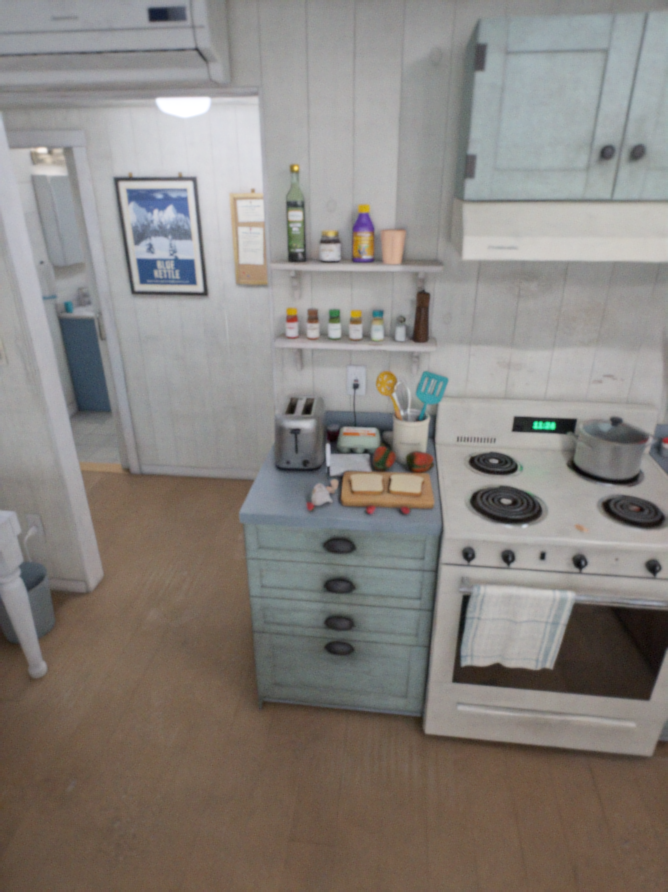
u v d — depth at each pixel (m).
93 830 1.741
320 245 1.839
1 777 1.896
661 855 1.670
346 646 1.899
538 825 1.749
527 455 2.023
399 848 1.691
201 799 1.826
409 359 2.052
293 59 1.696
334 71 1.697
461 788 1.855
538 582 1.633
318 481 1.849
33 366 2.247
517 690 1.823
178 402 3.577
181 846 1.698
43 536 2.622
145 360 3.479
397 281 1.938
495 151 1.458
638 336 1.922
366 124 1.747
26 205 4.082
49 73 1.706
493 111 1.420
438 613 1.725
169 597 2.705
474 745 1.995
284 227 1.906
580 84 1.382
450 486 1.824
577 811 1.787
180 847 1.696
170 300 3.296
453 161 1.762
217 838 1.718
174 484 3.700
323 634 1.901
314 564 1.779
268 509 1.695
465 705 1.878
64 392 4.663
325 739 2.019
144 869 1.642
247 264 3.141
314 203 1.863
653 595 1.605
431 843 1.703
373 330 1.941
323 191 1.844
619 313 1.897
